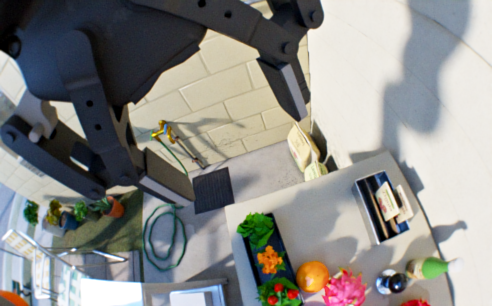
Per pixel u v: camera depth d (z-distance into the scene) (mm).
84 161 80
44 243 1721
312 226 485
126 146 70
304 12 64
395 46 361
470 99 198
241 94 1150
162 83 961
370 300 334
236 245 510
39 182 1297
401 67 378
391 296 319
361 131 730
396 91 432
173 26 51
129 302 441
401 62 364
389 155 520
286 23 69
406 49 328
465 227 243
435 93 289
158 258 1307
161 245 1380
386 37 377
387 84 461
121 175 74
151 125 1176
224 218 1387
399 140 489
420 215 398
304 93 97
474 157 217
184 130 1284
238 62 968
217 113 1230
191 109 1157
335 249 435
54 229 1569
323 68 892
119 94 56
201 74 979
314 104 1253
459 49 184
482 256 173
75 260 1464
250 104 1227
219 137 1419
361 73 574
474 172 220
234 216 558
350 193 501
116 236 1520
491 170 170
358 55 549
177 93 1039
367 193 463
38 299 1198
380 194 413
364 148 742
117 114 70
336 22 585
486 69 139
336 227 465
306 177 1212
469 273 205
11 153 914
